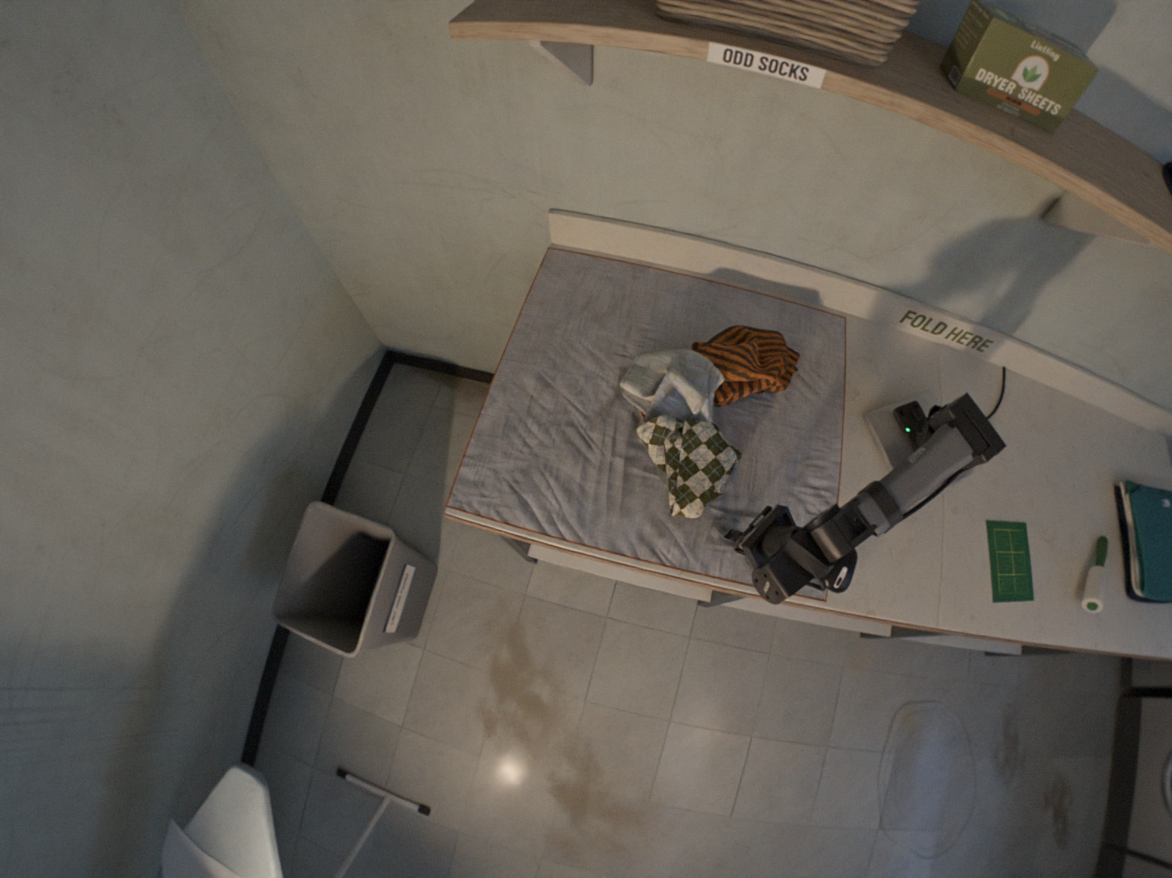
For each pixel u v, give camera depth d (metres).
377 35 0.682
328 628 1.294
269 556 1.454
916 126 0.621
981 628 0.791
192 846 0.610
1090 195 0.385
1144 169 0.418
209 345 1.042
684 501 0.869
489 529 0.879
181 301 0.914
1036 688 1.491
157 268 0.816
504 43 0.682
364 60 0.735
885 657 1.586
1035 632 0.780
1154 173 0.419
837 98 0.633
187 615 1.084
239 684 1.327
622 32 0.430
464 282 1.396
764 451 0.932
